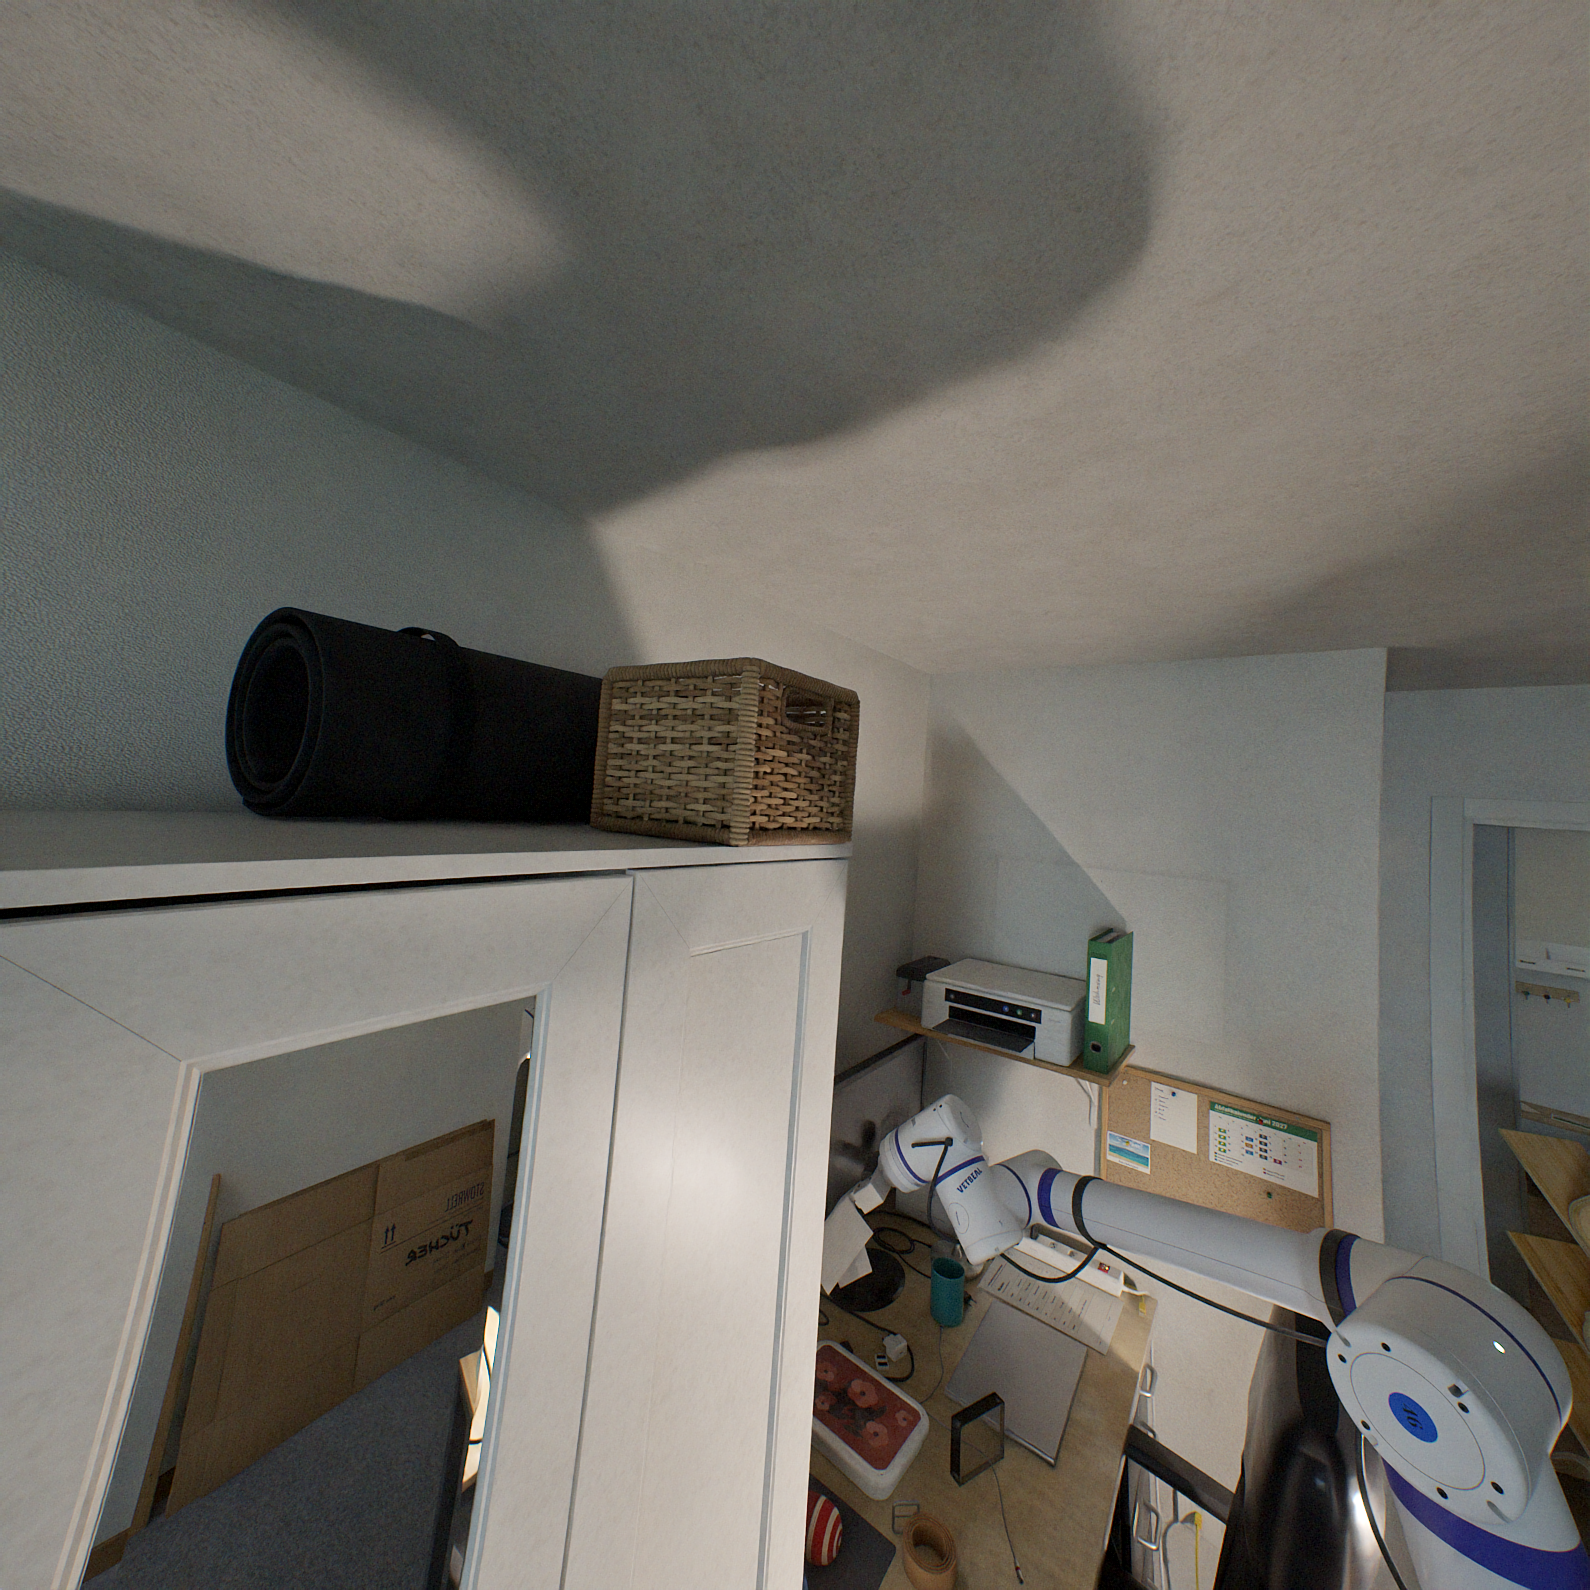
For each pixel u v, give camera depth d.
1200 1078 1.855
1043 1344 1.623
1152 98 0.472
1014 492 1.005
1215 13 0.431
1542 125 0.499
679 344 0.730
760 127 0.501
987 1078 2.172
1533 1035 4.461
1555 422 0.807
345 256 0.659
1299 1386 1.102
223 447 0.830
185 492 0.805
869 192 0.542
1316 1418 1.053
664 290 0.656
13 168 0.630
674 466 0.997
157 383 0.790
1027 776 2.170
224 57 0.508
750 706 0.764
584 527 1.222
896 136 0.500
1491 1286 0.818
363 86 0.508
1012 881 2.172
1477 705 2.104
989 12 0.431
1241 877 1.834
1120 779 2.016
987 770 2.245
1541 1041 4.443
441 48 0.478
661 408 0.851
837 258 0.604
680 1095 0.731
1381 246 0.579
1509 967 3.320
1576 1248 2.455
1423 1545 0.719
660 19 0.446
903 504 1.068
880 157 0.515
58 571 0.735
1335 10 0.433
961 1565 1.202
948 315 0.661
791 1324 0.899
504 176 0.558
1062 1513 1.295
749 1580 0.860
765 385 0.788
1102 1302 1.796
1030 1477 1.347
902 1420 1.377
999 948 2.179
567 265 0.638
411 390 0.862
